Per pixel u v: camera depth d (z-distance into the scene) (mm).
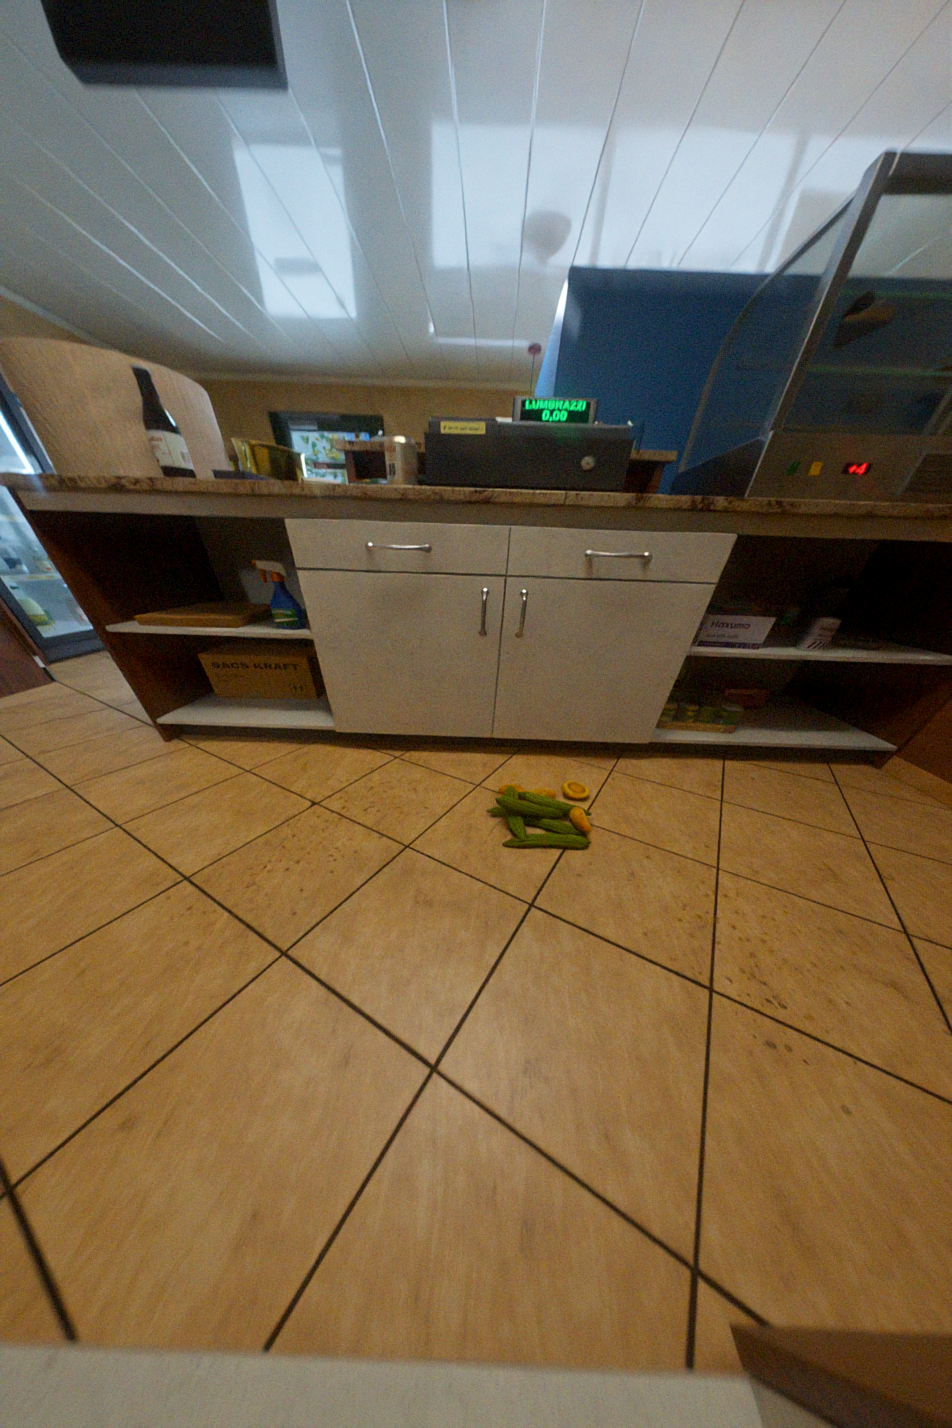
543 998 557
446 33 1012
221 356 2786
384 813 938
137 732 1295
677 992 571
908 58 1029
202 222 1634
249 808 939
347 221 1602
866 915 709
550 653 980
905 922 698
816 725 1310
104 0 740
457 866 787
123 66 788
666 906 713
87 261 1886
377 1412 242
